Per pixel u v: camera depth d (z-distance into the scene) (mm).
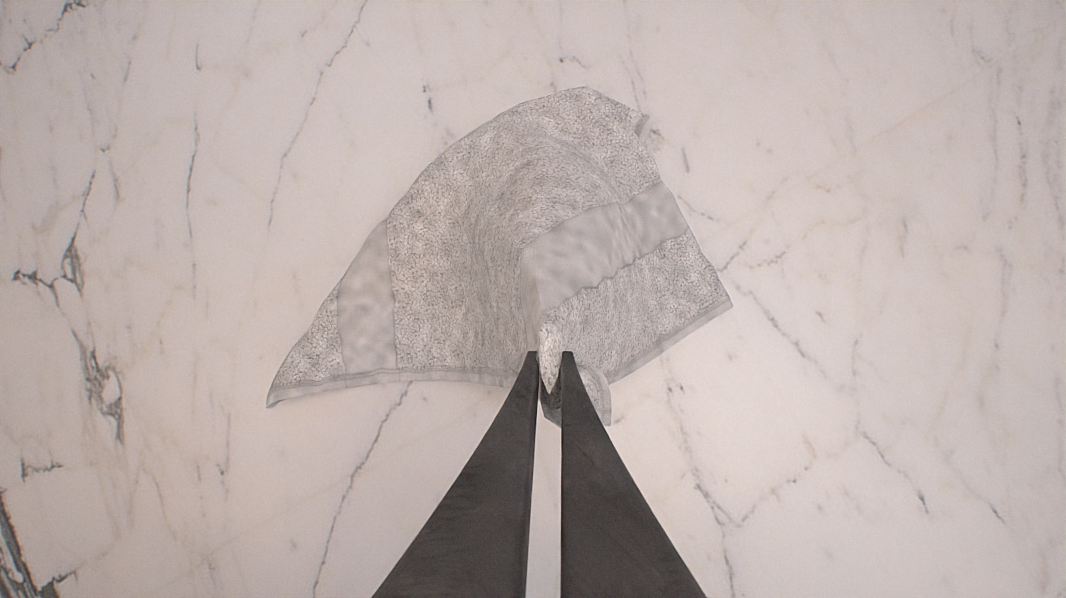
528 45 366
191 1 387
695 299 331
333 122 371
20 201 381
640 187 333
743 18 358
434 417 347
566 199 273
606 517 135
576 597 116
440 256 344
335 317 339
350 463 348
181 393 360
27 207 380
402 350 345
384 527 343
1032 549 316
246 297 363
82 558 354
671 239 335
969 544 318
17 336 372
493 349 294
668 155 352
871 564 321
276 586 344
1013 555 316
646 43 361
